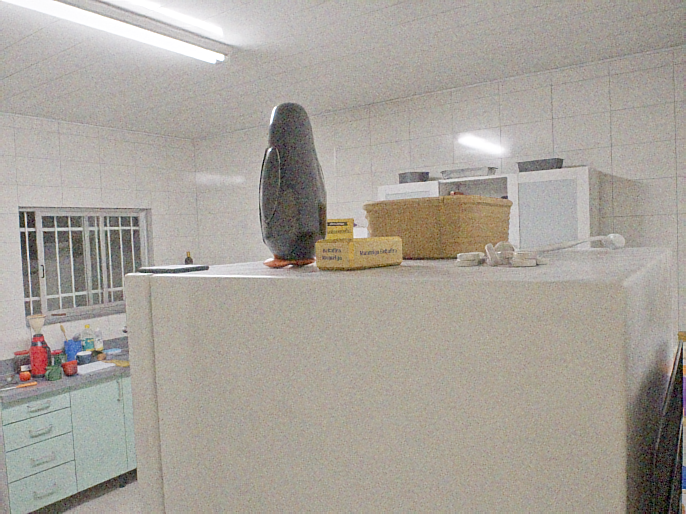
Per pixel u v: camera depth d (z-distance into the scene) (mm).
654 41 2738
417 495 491
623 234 3024
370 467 519
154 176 4648
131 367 732
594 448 402
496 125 3398
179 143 4869
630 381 411
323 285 538
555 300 412
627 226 3010
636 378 445
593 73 3060
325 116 4142
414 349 484
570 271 487
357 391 522
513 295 431
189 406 667
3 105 3462
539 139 3255
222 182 4822
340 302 527
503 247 654
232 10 2189
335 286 530
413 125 3726
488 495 452
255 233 4629
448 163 3597
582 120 3110
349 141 4032
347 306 523
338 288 528
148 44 2523
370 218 824
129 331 730
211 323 635
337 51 2745
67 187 4010
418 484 490
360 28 2445
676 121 2842
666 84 2858
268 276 585
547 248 825
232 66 2913
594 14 2363
